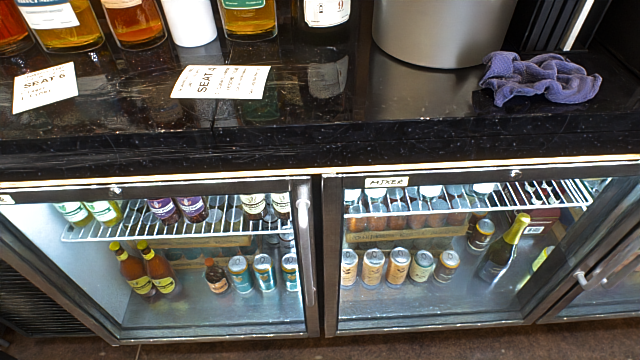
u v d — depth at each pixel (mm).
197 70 514
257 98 470
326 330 1129
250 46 563
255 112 451
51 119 453
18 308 1068
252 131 439
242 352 1280
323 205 674
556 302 1072
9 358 1203
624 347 1252
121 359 1269
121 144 445
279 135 445
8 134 435
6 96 491
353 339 1302
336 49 551
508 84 440
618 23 510
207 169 482
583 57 524
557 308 1087
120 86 498
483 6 442
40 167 467
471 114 439
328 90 479
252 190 636
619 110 440
